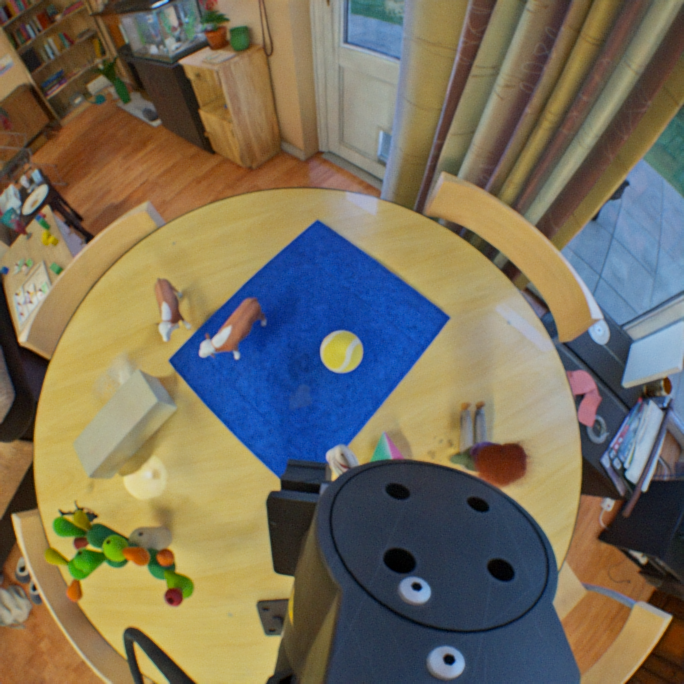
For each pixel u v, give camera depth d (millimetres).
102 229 1567
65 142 1990
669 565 595
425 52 671
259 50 1070
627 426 901
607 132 481
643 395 954
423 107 851
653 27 198
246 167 1699
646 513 855
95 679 677
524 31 407
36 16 946
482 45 503
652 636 296
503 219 673
